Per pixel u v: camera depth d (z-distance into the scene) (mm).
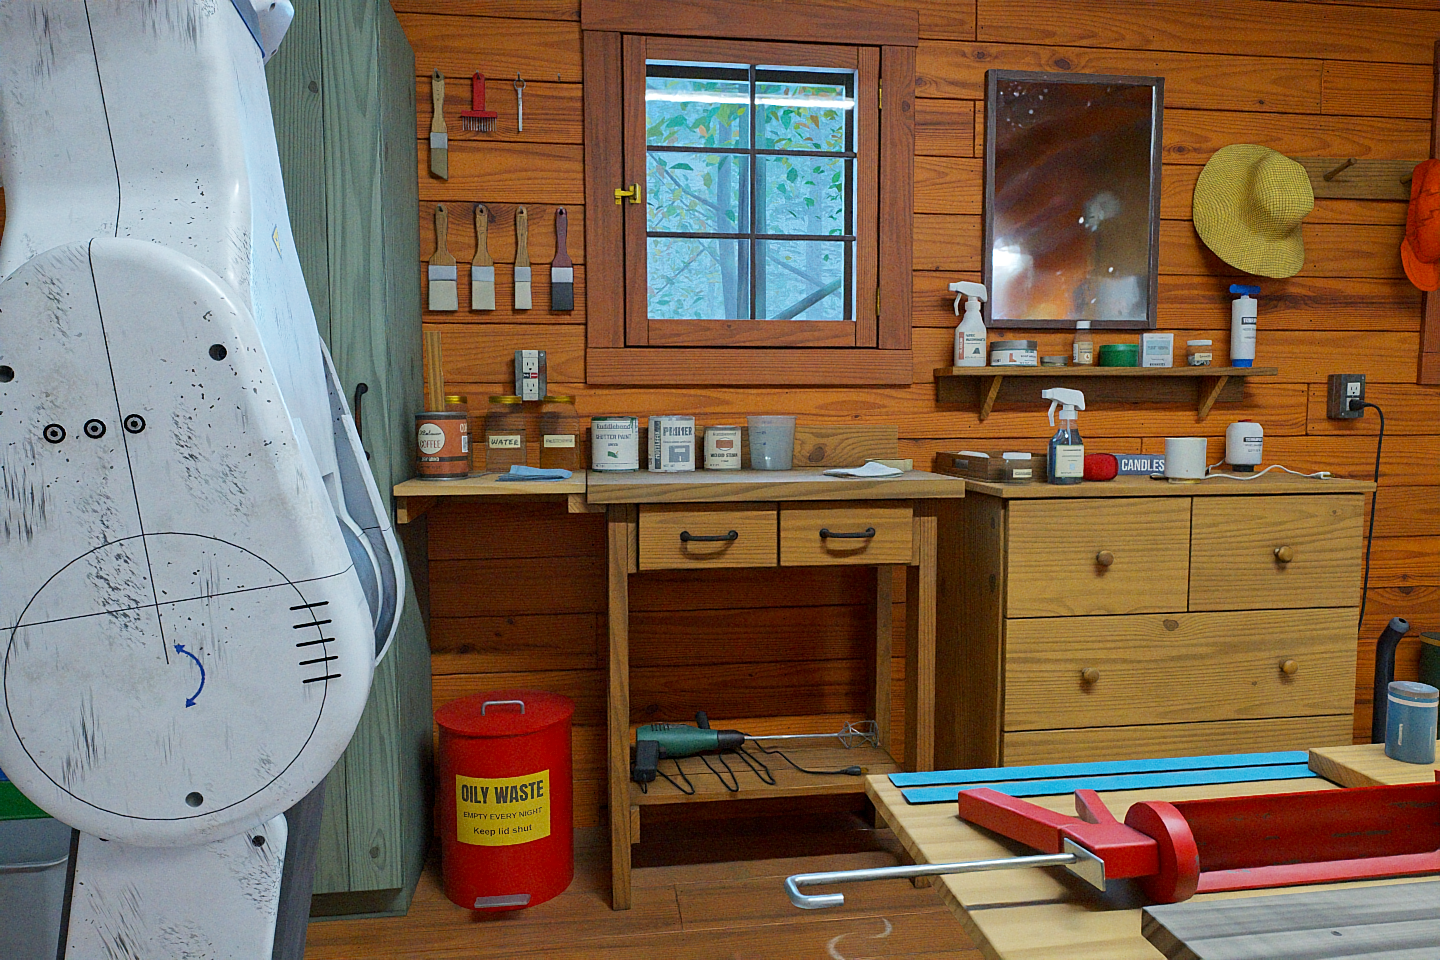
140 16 437
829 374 2336
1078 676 2043
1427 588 2629
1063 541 2013
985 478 2102
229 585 415
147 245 403
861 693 2430
